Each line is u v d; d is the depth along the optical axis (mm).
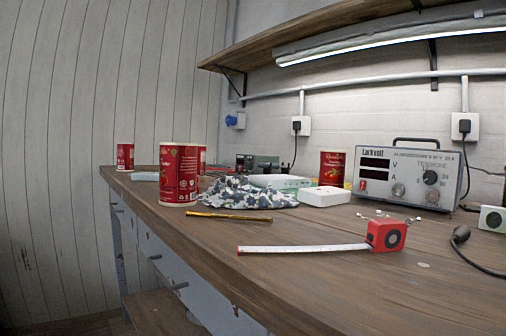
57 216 996
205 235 290
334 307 154
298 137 1090
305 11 1016
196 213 362
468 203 534
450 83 604
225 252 245
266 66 1218
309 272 208
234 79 1445
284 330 168
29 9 758
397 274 197
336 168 613
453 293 153
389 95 767
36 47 827
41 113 902
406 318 133
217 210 414
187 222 336
